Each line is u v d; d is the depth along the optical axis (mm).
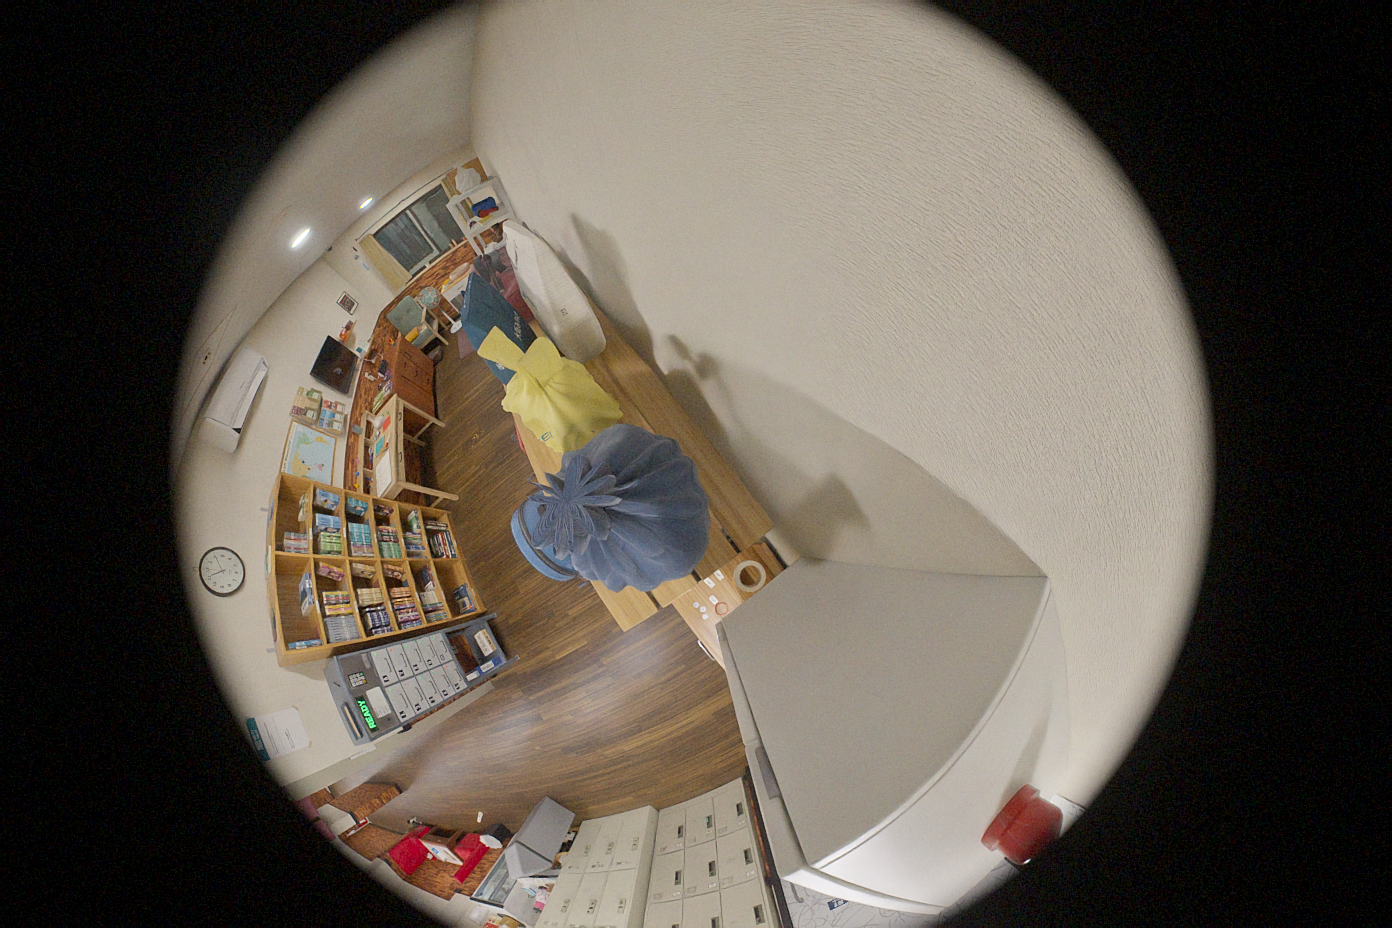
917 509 141
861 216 68
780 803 59
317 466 669
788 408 225
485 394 2218
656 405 464
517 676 1405
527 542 530
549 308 335
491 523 1805
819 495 264
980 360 63
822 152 54
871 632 147
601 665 1488
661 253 223
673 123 82
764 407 262
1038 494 55
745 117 58
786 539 461
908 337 90
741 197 107
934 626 103
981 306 51
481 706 1256
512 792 910
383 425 1318
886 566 208
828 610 219
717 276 184
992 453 75
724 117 63
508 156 361
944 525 122
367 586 783
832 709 105
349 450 1015
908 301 79
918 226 52
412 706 490
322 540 510
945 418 94
